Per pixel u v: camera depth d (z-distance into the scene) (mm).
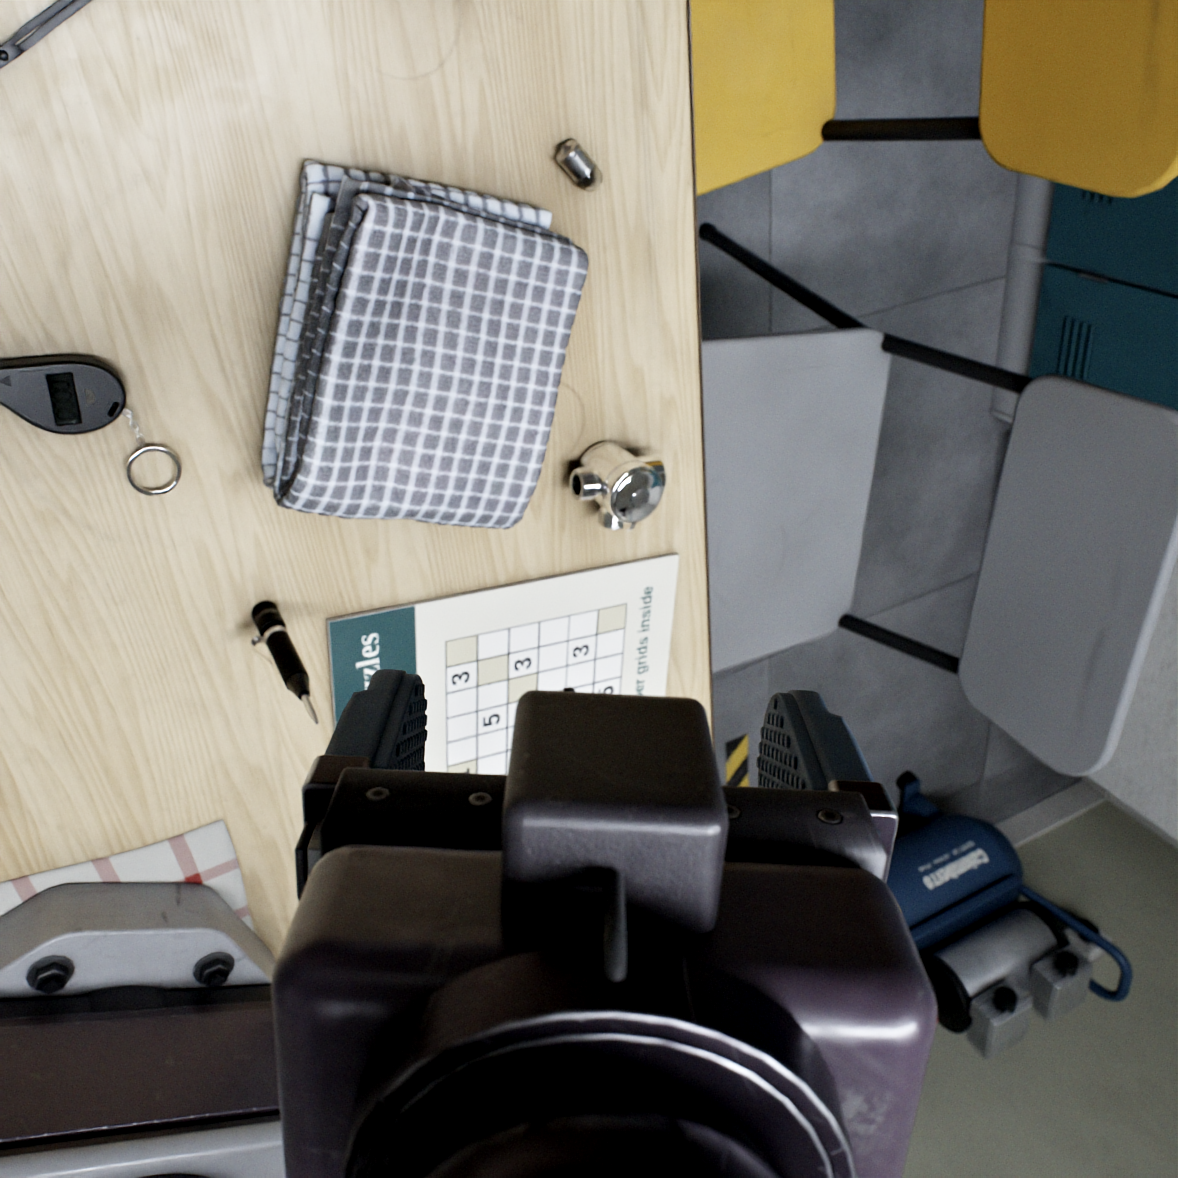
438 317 558
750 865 172
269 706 687
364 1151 139
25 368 524
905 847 2169
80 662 617
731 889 166
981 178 1713
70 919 647
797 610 1281
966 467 2001
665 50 616
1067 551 1036
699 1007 134
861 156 1591
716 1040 132
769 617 1264
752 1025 136
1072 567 1034
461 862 168
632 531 759
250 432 603
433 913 157
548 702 174
